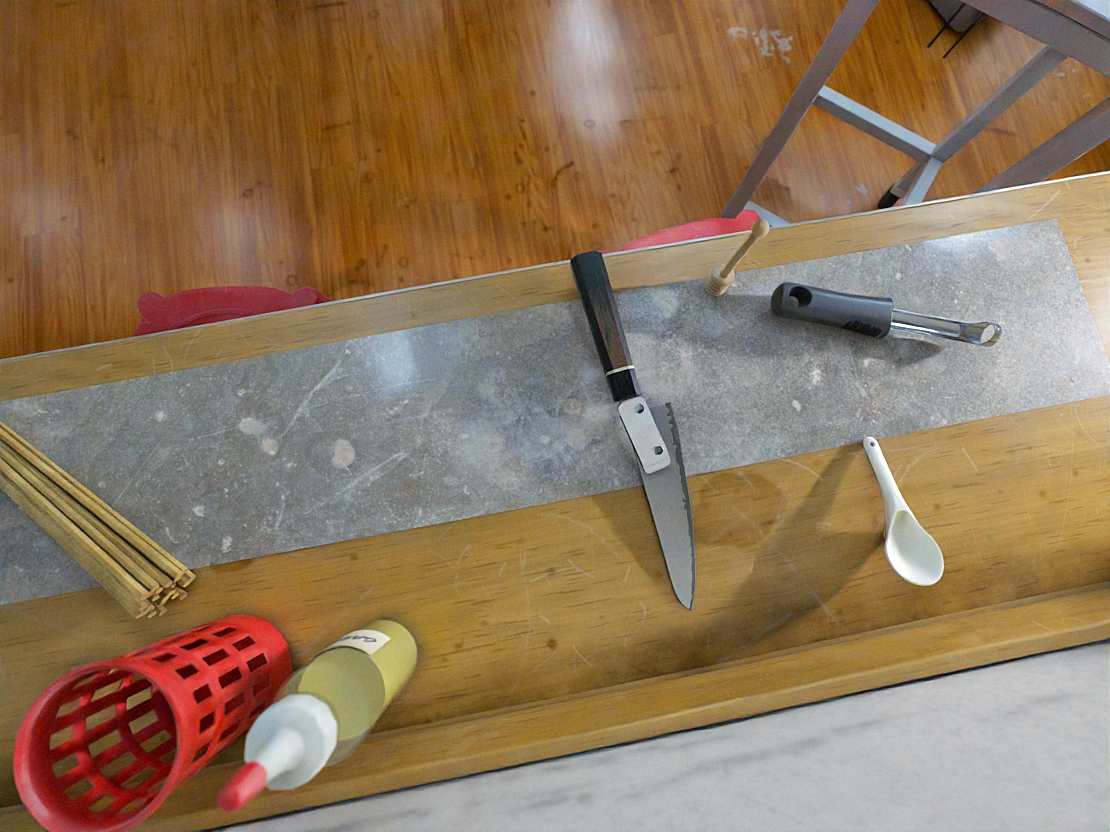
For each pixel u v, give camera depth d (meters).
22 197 1.290
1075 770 0.248
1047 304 0.463
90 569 0.389
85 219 1.283
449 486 0.431
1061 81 1.379
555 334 0.453
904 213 0.476
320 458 0.434
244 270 1.268
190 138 1.321
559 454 0.437
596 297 0.430
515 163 1.321
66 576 0.416
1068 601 0.410
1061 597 0.421
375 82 1.353
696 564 0.425
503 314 0.455
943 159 1.105
